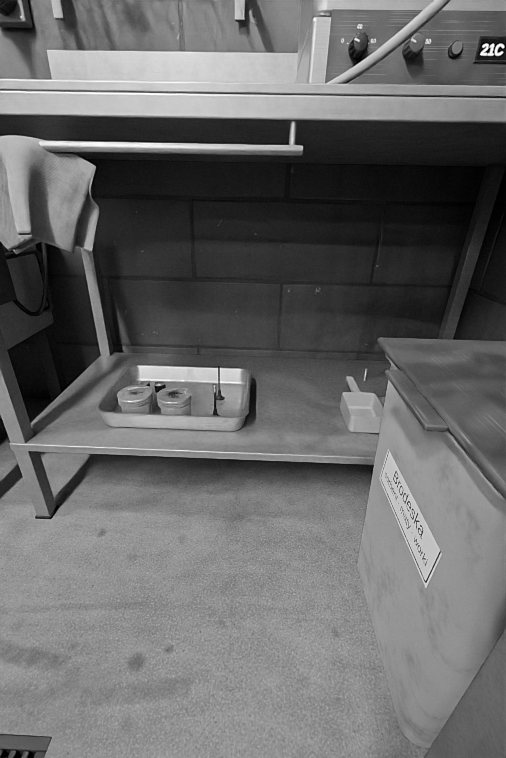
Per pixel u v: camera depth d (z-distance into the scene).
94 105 0.476
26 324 1.035
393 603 0.575
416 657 0.490
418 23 0.390
